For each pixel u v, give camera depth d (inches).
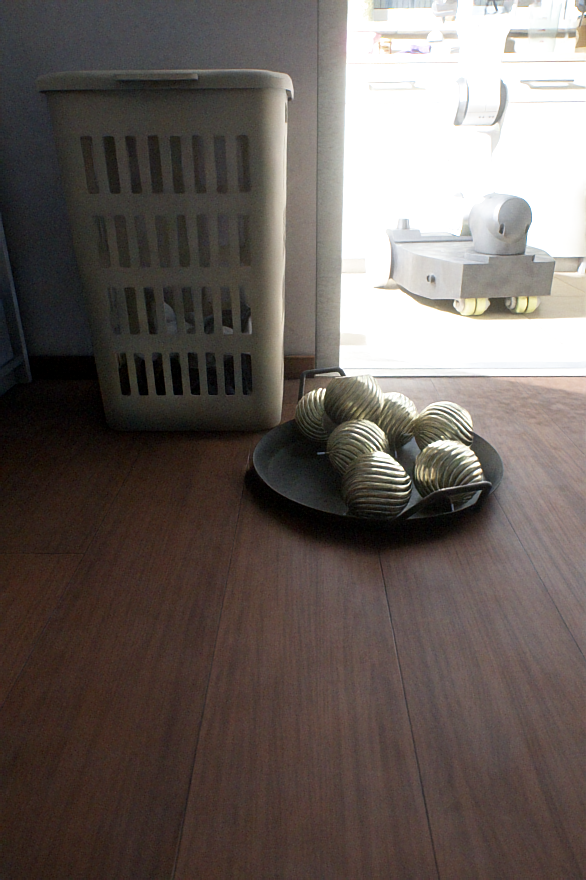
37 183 50.96
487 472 39.67
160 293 42.02
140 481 39.62
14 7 45.98
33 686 24.46
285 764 21.27
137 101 37.02
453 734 22.31
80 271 42.05
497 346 65.66
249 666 25.33
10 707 23.54
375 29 99.57
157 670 25.17
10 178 50.83
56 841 18.95
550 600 28.90
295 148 49.64
